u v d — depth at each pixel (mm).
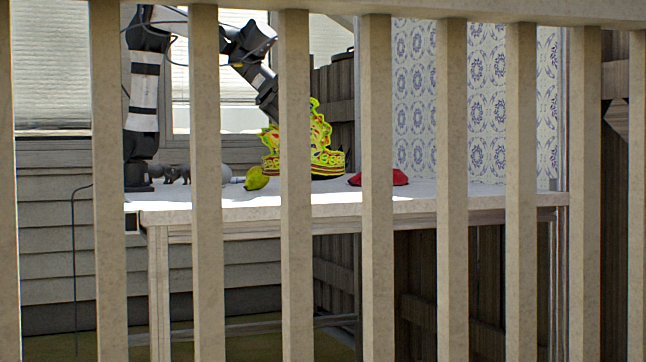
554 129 1674
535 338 1175
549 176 1696
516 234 1161
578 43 1200
